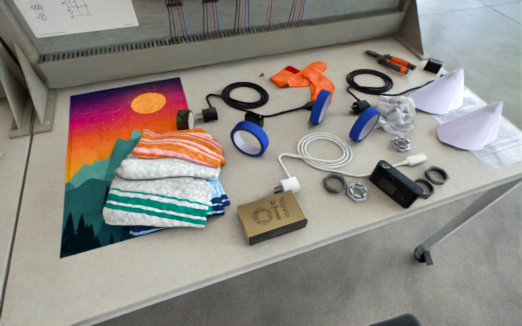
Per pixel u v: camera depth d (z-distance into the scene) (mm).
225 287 1240
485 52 2559
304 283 1263
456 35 2735
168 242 578
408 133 800
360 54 1047
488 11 3099
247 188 666
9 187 643
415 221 1476
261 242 585
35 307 496
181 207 574
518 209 1545
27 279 524
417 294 1253
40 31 752
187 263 553
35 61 778
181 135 685
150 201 565
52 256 551
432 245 1228
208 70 950
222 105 843
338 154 742
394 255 1359
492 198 920
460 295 1257
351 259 1339
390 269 1317
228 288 1238
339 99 882
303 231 604
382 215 635
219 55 923
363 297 1237
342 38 1036
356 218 628
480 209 970
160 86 886
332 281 1273
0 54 737
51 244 566
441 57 2478
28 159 703
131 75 901
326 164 711
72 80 827
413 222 1472
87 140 737
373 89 920
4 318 484
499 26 2887
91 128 764
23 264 540
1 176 660
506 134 812
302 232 602
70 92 853
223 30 916
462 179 706
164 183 590
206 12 858
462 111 868
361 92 907
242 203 640
